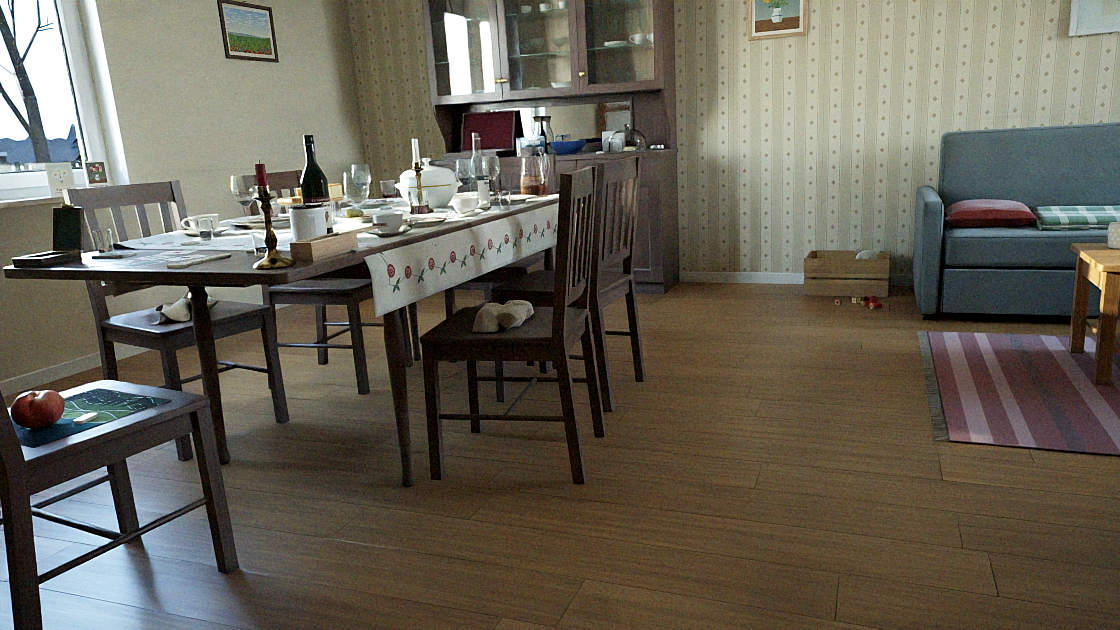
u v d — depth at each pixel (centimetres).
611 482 239.8
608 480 241.3
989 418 272.3
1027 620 167.1
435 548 207.5
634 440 270.7
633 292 324.9
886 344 366.4
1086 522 204.3
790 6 474.5
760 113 494.4
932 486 227.0
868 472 237.6
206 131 464.2
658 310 457.6
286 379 363.9
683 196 523.0
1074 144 417.8
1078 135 416.3
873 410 286.5
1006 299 386.1
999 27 440.8
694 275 531.6
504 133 547.8
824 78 477.1
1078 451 243.9
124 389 203.8
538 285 309.7
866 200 484.0
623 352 376.6
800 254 504.8
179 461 275.7
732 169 507.9
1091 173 417.9
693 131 511.3
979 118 453.6
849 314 424.4
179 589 196.0
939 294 412.1
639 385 327.6
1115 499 215.2
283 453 277.2
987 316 405.3
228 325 286.5
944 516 210.2
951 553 192.8
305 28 540.2
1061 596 174.6
